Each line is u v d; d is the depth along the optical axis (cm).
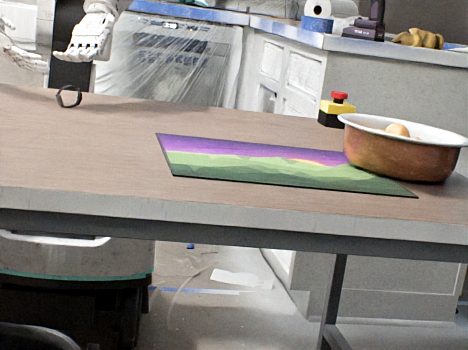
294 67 276.9
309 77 258.2
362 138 133.1
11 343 66.6
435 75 248.0
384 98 246.5
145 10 322.7
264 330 246.8
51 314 212.4
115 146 128.9
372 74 243.8
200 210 102.8
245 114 183.3
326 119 181.1
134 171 114.0
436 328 268.3
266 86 308.5
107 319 238.5
